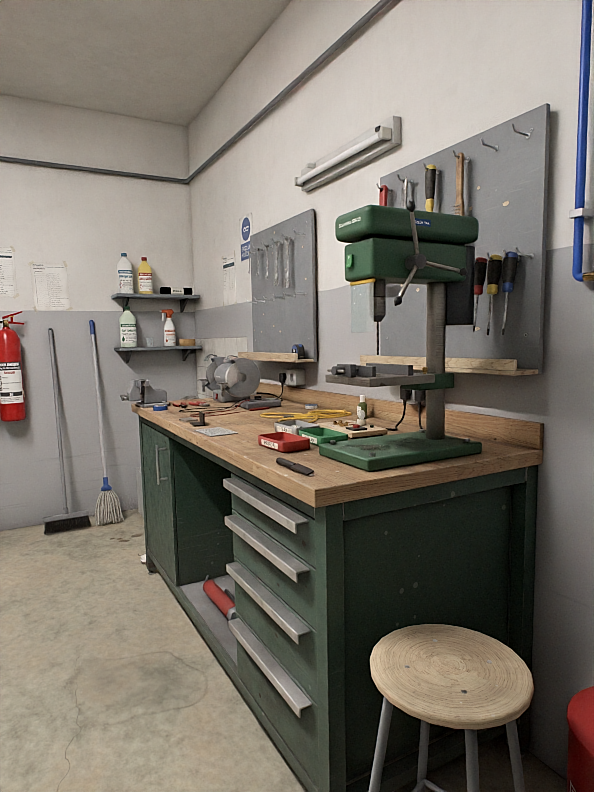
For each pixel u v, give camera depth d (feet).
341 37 6.535
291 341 8.311
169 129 12.086
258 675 4.924
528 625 4.767
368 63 6.330
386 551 4.102
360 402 6.571
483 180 4.839
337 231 4.232
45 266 11.128
